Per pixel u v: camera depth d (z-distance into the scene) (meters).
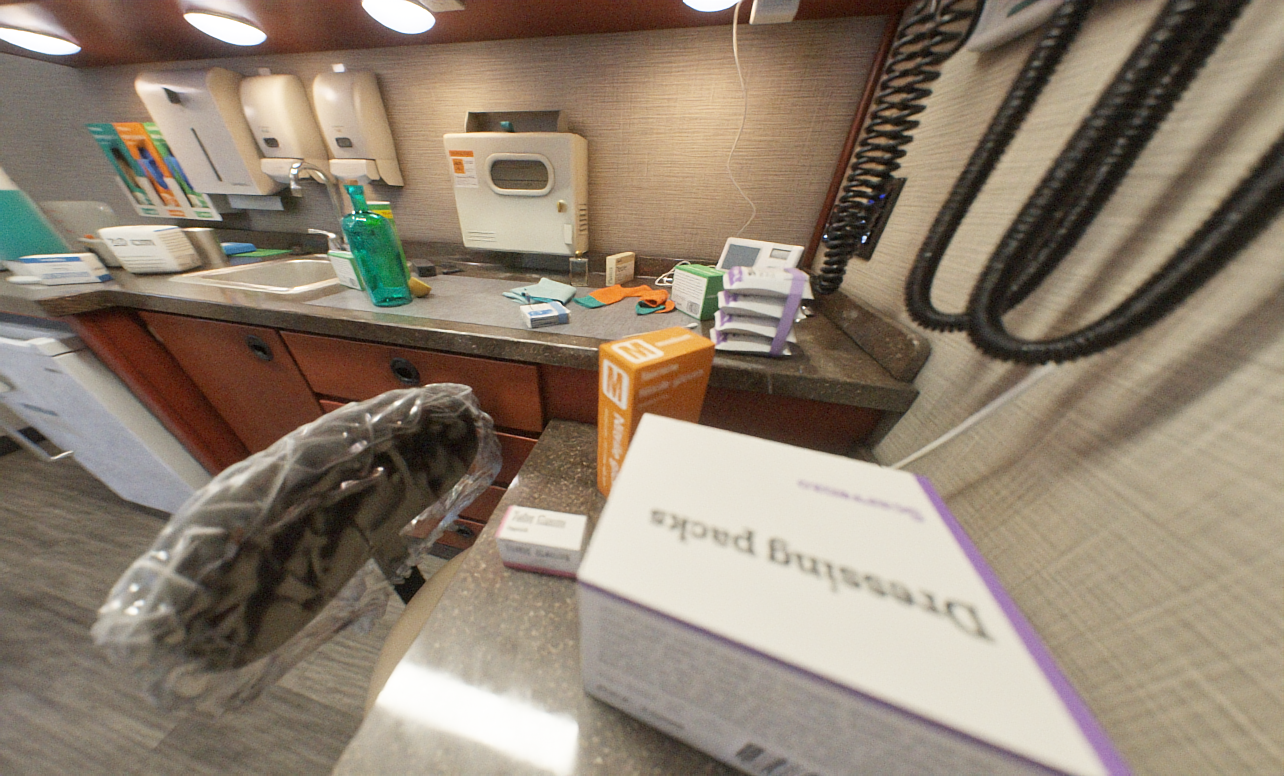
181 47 0.819
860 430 0.487
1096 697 0.220
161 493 1.009
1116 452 0.228
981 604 0.163
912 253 0.458
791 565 0.178
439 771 0.239
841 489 0.225
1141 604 0.207
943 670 0.139
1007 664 0.142
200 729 0.738
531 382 0.562
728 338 0.475
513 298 0.698
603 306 0.665
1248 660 0.169
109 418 0.791
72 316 0.669
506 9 0.602
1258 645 0.167
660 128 0.743
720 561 0.179
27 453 1.457
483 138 0.732
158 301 0.669
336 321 0.580
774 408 0.501
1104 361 0.241
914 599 0.164
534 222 0.804
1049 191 0.190
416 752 0.247
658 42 0.669
